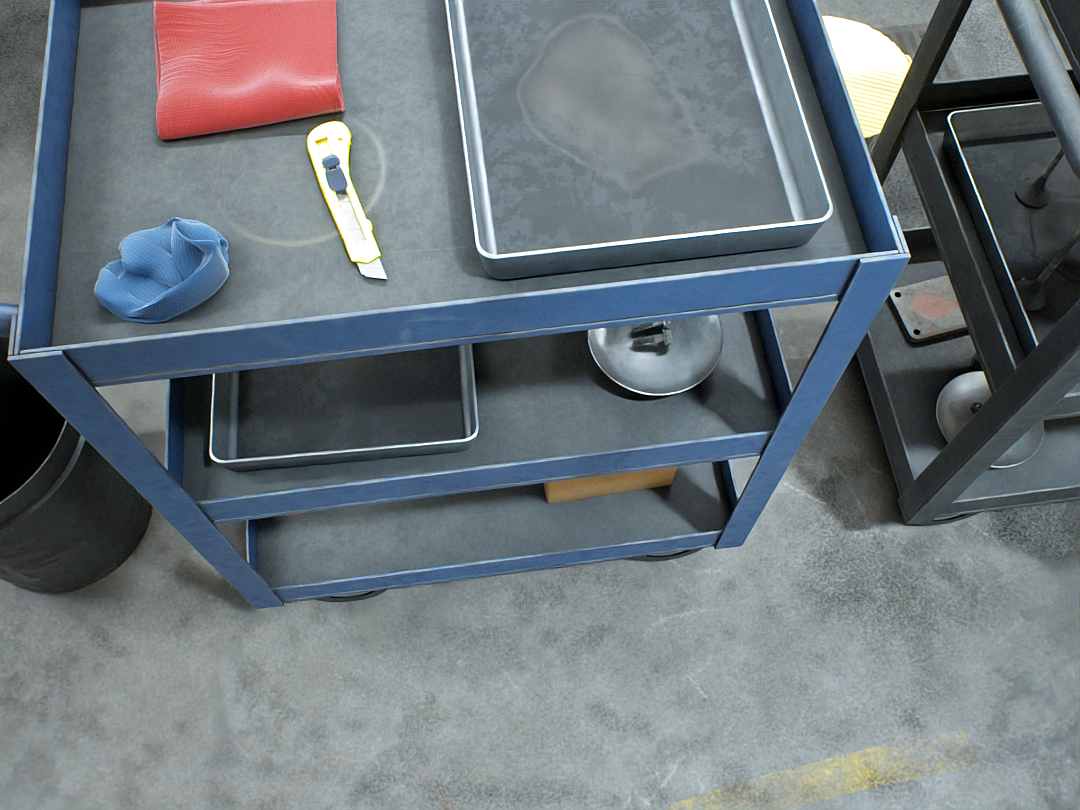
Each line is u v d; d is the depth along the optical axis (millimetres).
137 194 850
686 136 872
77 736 1437
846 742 1432
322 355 786
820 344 873
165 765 1420
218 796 1402
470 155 831
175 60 904
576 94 892
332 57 905
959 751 1426
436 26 932
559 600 1521
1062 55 1990
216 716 1449
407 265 819
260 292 808
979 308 1141
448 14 877
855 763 1419
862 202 821
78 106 891
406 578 1338
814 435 1637
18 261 1785
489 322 774
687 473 1431
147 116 886
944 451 1262
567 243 824
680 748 1429
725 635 1498
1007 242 1210
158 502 991
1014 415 1087
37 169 800
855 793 1402
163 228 831
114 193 850
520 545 1386
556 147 867
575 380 1134
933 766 1418
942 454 1269
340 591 1351
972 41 2006
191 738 1436
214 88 882
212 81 889
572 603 1519
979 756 1423
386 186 853
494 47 916
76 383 766
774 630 1501
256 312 800
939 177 1198
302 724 1444
